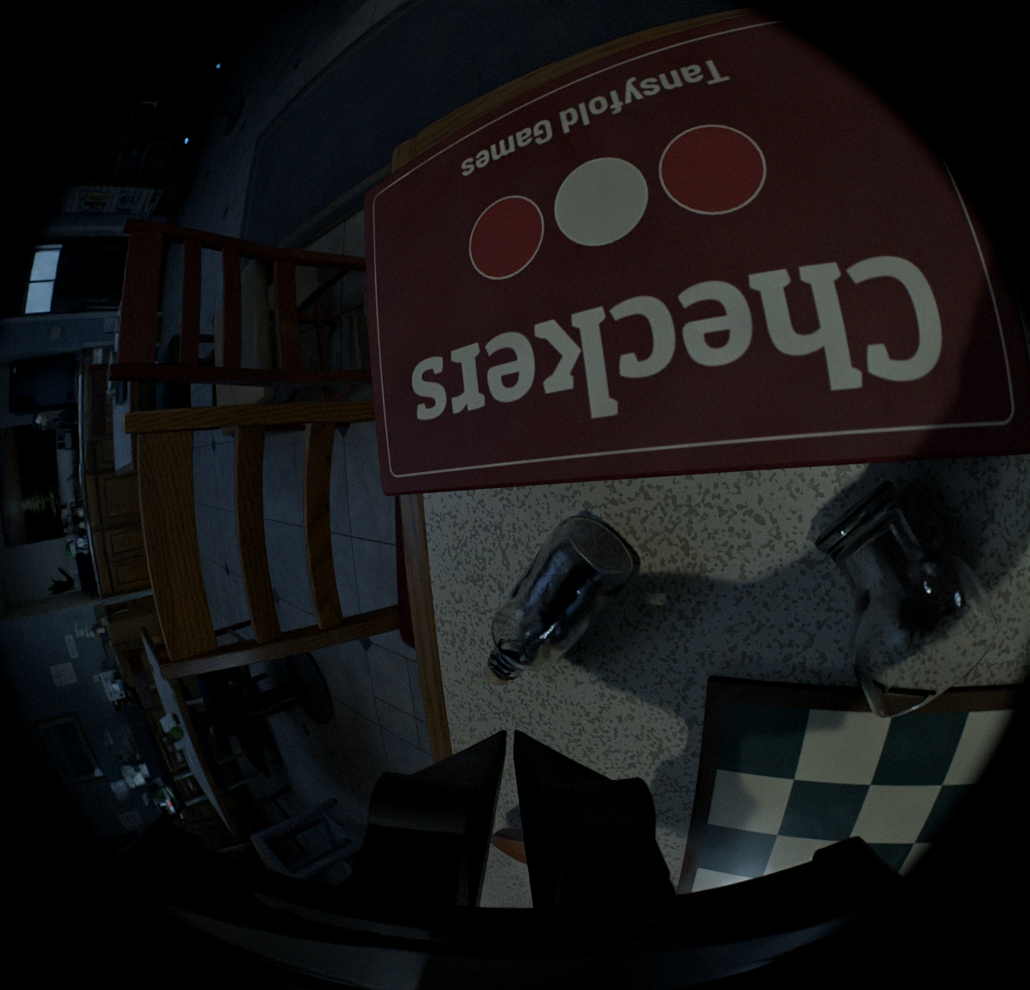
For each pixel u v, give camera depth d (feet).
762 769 0.580
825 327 0.402
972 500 0.391
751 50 0.351
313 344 5.652
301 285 5.776
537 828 0.366
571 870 0.220
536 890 0.300
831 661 0.531
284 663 7.595
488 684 0.932
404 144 0.899
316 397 5.698
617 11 2.555
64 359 9.681
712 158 0.433
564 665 0.811
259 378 3.157
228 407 1.855
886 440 0.378
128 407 3.801
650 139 0.473
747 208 0.425
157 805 10.248
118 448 4.739
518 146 0.590
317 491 2.317
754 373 0.460
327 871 9.609
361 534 5.388
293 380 3.423
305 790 8.589
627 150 0.495
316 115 5.466
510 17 3.193
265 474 6.930
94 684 10.221
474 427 0.707
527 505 0.818
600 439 0.586
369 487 5.176
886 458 0.381
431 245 0.718
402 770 5.730
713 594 0.637
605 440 0.582
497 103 0.732
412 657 5.121
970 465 0.390
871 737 0.473
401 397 0.799
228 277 2.924
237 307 2.975
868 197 0.333
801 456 0.440
